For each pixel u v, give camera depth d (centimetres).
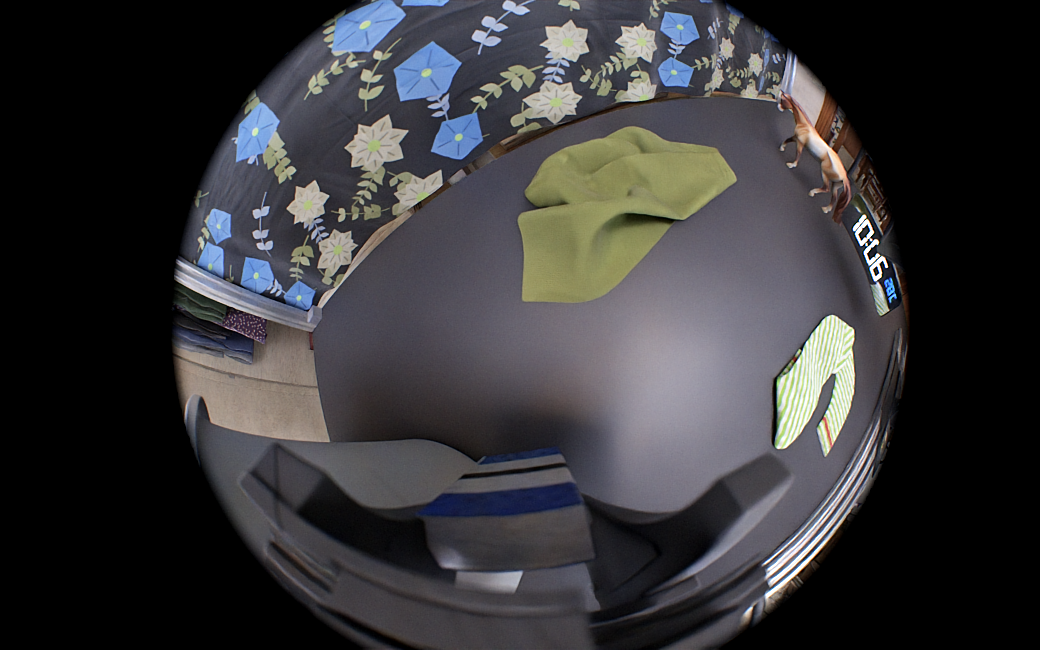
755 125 22.7
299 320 32.4
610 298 23.9
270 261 21.9
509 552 5.1
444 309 28.3
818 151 9.3
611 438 21.0
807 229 17.9
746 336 19.3
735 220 21.7
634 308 23.1
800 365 15.1
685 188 22.8
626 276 23.9
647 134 24.9
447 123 24.9
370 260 34.9
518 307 26.0
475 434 24.2
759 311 19.3
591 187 26.8
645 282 23.3
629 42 16.7
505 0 7.6
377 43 7.2
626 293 23.6
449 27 10.3
